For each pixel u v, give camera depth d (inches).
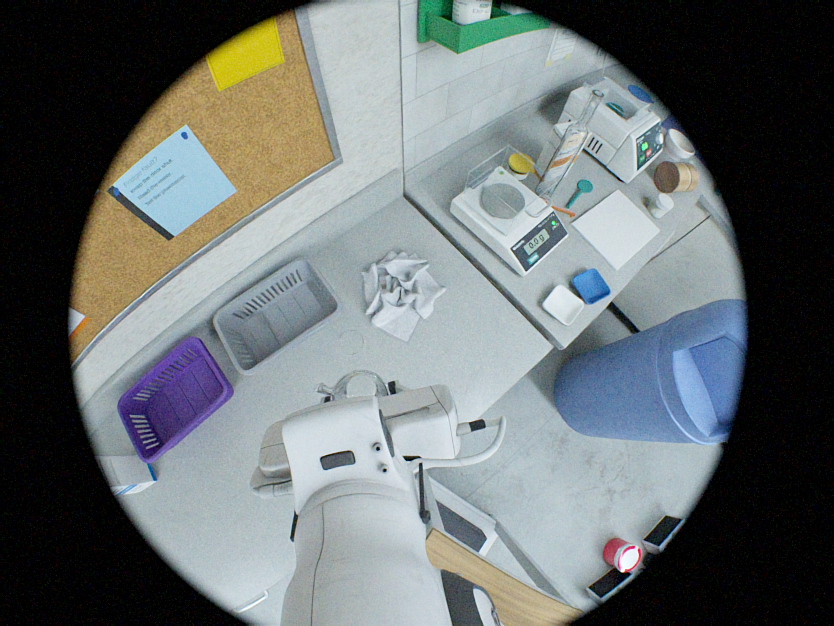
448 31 16.54
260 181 20.06
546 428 59.36
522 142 35.10
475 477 56.82
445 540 24.63
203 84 12.61
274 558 22.29
